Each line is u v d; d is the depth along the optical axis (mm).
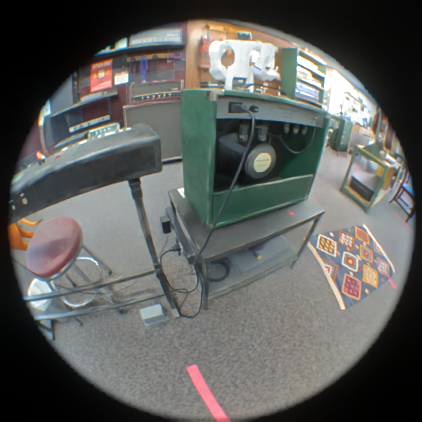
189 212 707
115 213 1399
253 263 887
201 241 598
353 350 568
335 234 1288
